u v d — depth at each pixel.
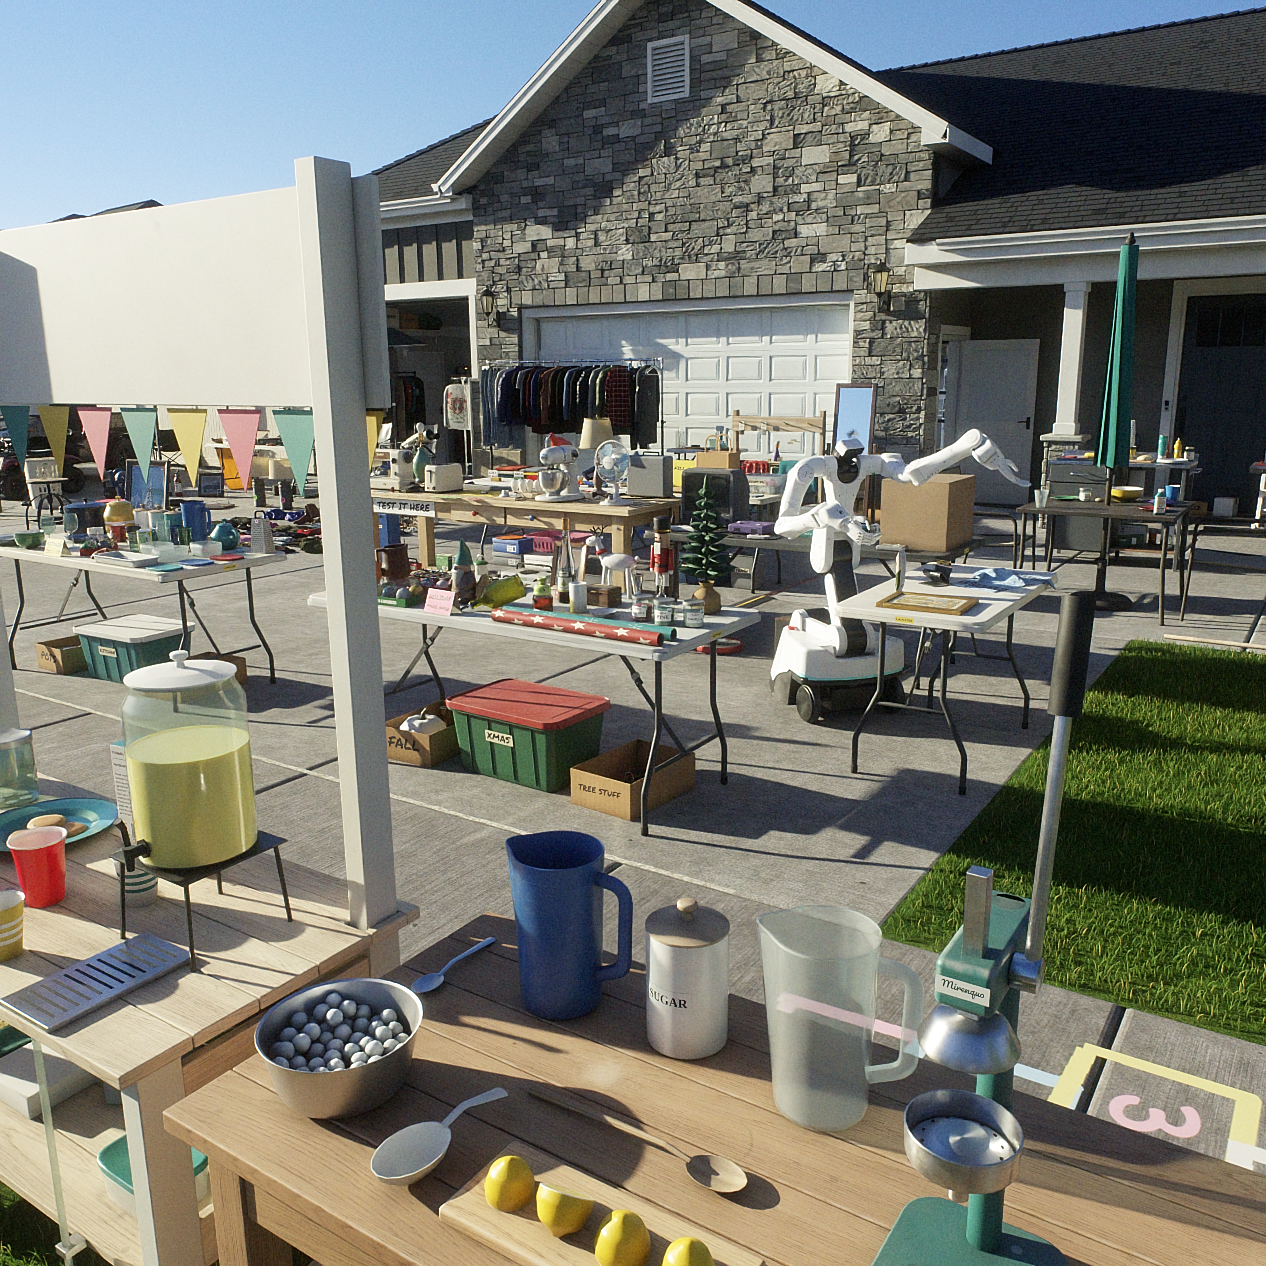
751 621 4.280
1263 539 10.721
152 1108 1.529
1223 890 3.559
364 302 1.667
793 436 13.858
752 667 6.299
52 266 2.104
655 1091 1.386
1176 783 4.461
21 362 2.229
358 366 1.685
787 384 13.766
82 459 17.618
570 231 14.703
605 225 14.393
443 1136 1.274
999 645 6.738
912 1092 1.379
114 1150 1.795
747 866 3.772
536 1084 1.402
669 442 14.886
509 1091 1.389
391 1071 1.336
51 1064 2.060
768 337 13.787
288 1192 1.231
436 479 7.542
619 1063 1.443
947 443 13.949
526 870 1.490
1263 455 12.327
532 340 15.687
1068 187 11.489
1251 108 11.956
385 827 1.850
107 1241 1.695
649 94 13.656
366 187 1.620
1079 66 15.107
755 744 5.002
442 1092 1.388
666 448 14.943
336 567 1.714
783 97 12.731
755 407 14.074
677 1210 1.189
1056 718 0.936
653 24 13.484
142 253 1.944
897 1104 1.357
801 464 5.139
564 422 14.351
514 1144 1.267
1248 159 10.808
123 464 18.694
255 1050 1.675
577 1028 1.521
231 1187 1.356
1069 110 13.619
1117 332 7.401
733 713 5.457
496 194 15.277
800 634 5.471
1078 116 13.331
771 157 12.963
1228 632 7.004
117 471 14.963
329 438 1.666
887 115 12.122
